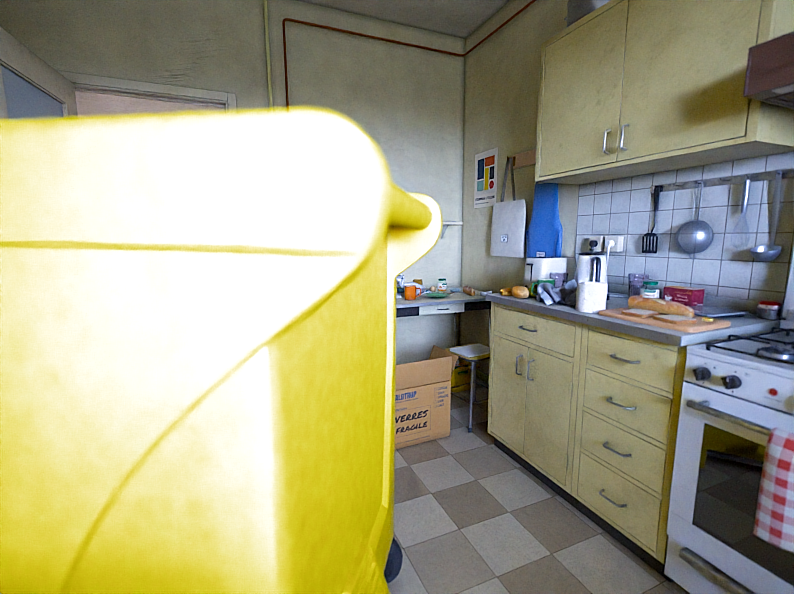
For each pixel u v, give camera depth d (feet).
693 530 3.947
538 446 6.053
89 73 7.472
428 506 5.722
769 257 4.657
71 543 1.657
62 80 6.941
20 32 7.015
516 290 6.246
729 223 5.181
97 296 1.444
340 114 9.421
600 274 5.830
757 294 4.955
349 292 2.582
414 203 2.537
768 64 3.510
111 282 1.424
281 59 8.747
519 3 8.478
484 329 10.496
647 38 4.955
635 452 4.553
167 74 7.958
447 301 8.812
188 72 8.094
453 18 9.443
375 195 1.206
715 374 3.687
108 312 1.447
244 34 8.396
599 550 4.904
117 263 1.408
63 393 1.540
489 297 6.754
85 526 1.629
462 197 11.046
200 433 1.532
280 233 1.232
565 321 5.388
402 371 7.060
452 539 5.094
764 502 3.171
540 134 6.732
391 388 3.828
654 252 6.029
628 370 4.564
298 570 1.949
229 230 1.259
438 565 4.691
